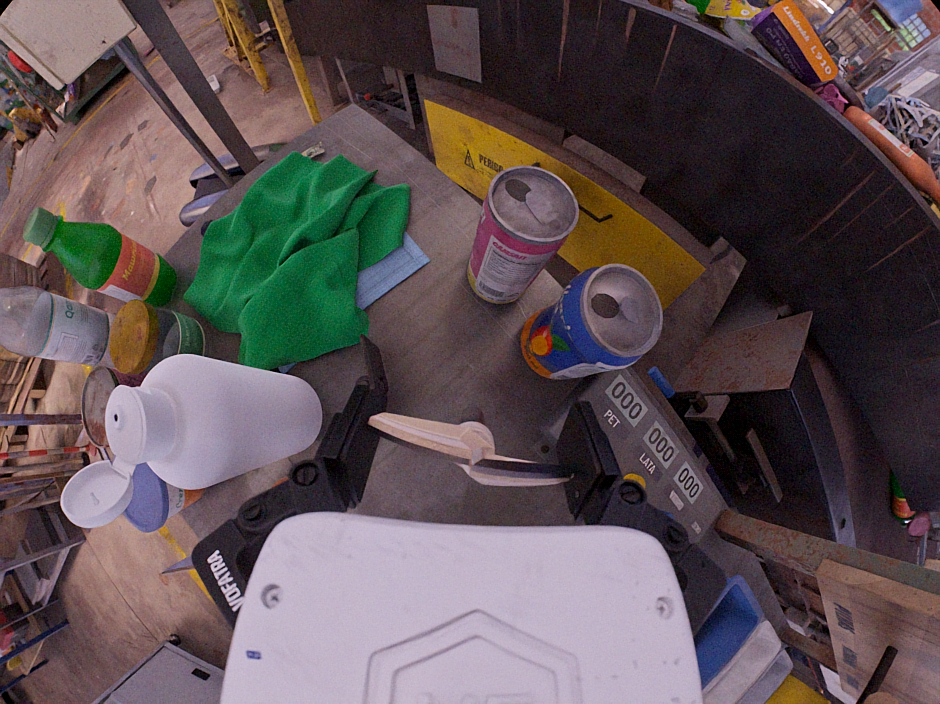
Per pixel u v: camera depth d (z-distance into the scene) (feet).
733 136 0.957
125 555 2.644
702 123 1.042
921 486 0.617
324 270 0.777
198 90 1.058
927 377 0.525
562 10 0.999
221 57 3.989
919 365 0.561
